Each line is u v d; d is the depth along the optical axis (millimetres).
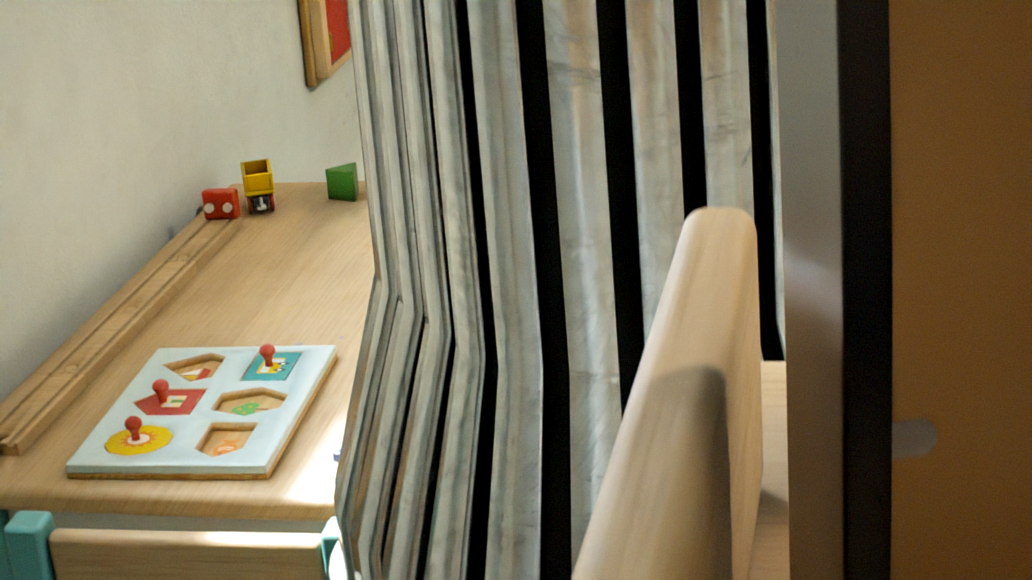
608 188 742
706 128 727
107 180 1840
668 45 708
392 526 825
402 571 813
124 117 1881
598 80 701
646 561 275
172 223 2012
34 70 1673
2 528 1452
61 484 1406
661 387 335
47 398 1540
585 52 696
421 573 815
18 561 1261
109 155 1844
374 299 868
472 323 759
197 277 1841
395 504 823
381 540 848
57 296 1724
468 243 744
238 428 1466
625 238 752
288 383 1531
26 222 1659
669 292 382
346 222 1971
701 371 341
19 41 1641
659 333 361
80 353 1634
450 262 764
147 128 1942
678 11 731
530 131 717
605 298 733
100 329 1688
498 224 728
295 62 2436
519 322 739
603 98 729
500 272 735
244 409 1506
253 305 1752
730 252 402
